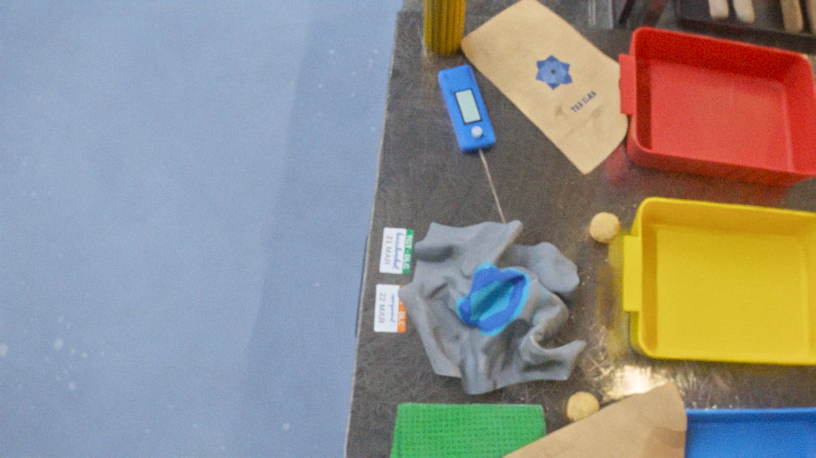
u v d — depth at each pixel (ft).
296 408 5.012
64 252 5.452
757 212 2.163
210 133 5.784
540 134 2.465
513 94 2.513
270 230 5.480
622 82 2.312
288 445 4.921
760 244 2.297
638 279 2.080
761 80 2.515
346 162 5.662
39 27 6.256
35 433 4.947
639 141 2.437
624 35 2.607
